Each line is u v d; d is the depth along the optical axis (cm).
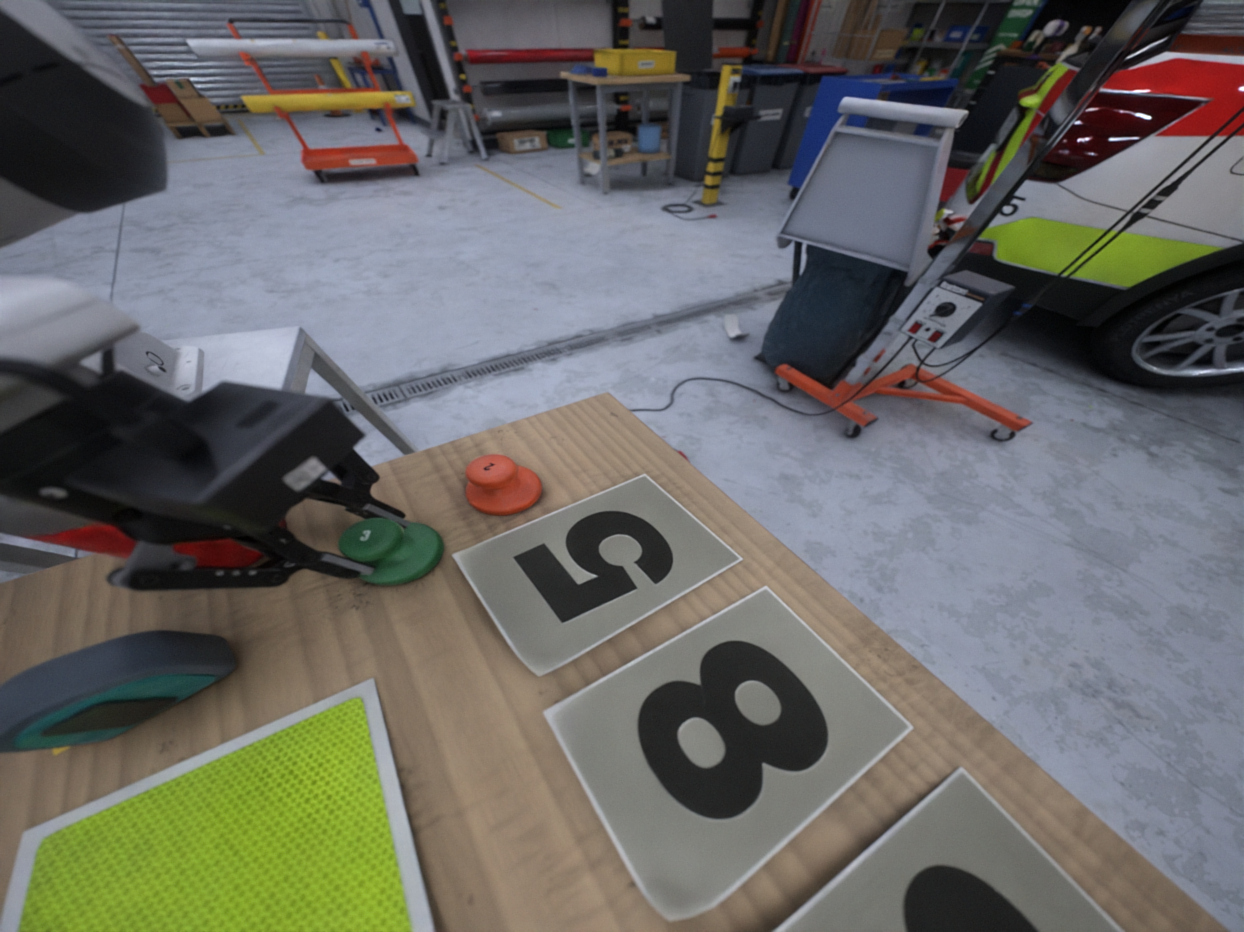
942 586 111.8
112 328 12.3
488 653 25.7
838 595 28.6
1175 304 144.0
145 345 50.6
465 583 28.8
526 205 319.1
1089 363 185.3
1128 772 84.8
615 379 171.6
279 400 15.2
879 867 19.1
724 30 441.3
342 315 203.0
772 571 29.7
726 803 20.4
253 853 19.2
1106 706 92.9
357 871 18.7
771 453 144.4
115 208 299.7
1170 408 164.7
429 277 232.6
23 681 18.5
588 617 26.5
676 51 316.9
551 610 26.6
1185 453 147.7
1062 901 18.7
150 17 470.1
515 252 258.1
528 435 38.7
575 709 22.8
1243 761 86.4
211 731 22.7
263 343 59.6
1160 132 116.7
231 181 348.4
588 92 441.6
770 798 20.6
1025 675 97.0
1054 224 141.7
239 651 25.5
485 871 19.2
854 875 18.9
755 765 21.5
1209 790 83.1
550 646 25.1
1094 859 19.8
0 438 13.4
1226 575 115.4
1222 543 122.5
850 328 136.6
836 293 131.1
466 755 22.2
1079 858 19.8
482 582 27.7
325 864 18.9
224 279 226.9
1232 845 77.6
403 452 94.6
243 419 14.4
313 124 513.9
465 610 27.5
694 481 35.3
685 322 203.8
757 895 18.8
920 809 20.7
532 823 20.4
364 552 25.1
